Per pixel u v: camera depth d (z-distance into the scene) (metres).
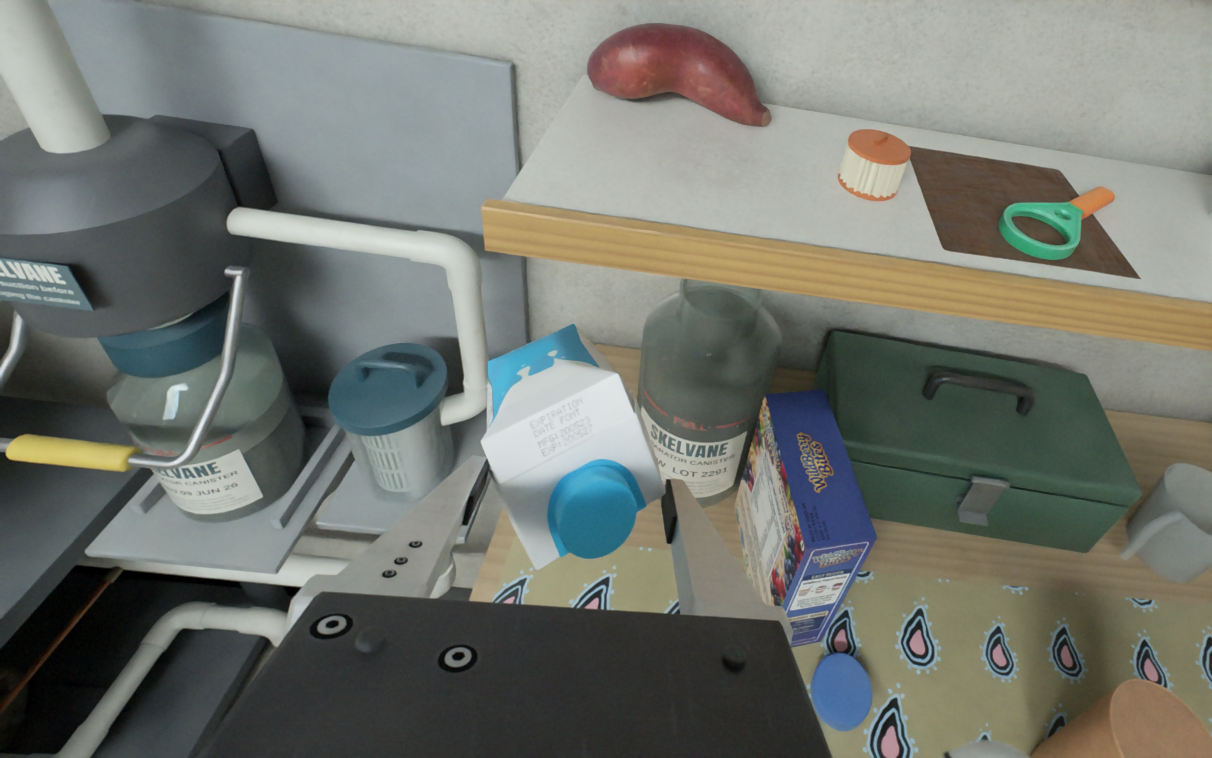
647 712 0.134
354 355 0.853
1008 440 0.662
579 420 0.249
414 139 0.658
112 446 0.564
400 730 0.118
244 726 0.112
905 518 0.692
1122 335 0.446
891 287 0.425
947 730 0.546
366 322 0.816
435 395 0.687
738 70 0.560
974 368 0.742
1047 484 0.638
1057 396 0.727
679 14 0.588
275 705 0.118
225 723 0.112
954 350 0.837
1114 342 0.821
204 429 0.581
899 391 0.694
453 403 0.732
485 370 0.714
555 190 0.452
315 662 0.129
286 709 0.117
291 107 0.640
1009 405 0.703
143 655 1.014
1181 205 0.598
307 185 0.694
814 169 0.539
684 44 0.541
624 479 0.251
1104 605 0.660
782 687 0.150
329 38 0.597
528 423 0.242
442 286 0.776
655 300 0.798
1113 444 0.681
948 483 0.650
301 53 0.606
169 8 0.590
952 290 0.425
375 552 0.180
